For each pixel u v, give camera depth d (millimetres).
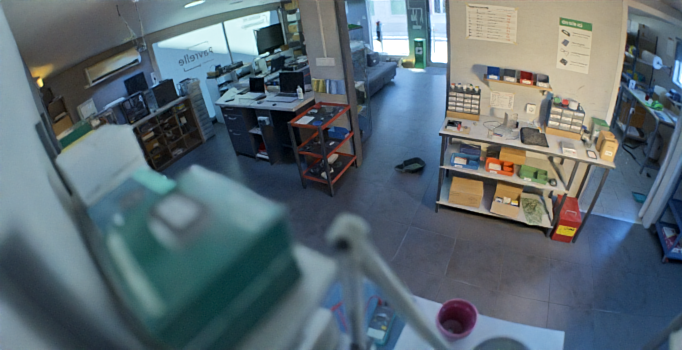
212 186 275
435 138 3741
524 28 1675
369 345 555
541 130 1876
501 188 2282
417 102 4921
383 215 2634
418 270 2046
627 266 1436
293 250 256
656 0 808
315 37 2702
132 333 208
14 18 305
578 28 1408
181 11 2360
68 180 362
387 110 4751
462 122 2170
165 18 2448
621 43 1218
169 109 3920
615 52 1295
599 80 1494
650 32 2264
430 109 4594
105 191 397
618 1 1071
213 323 185
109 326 89
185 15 2966
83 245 314
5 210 83
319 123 2665
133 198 346
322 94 3066
